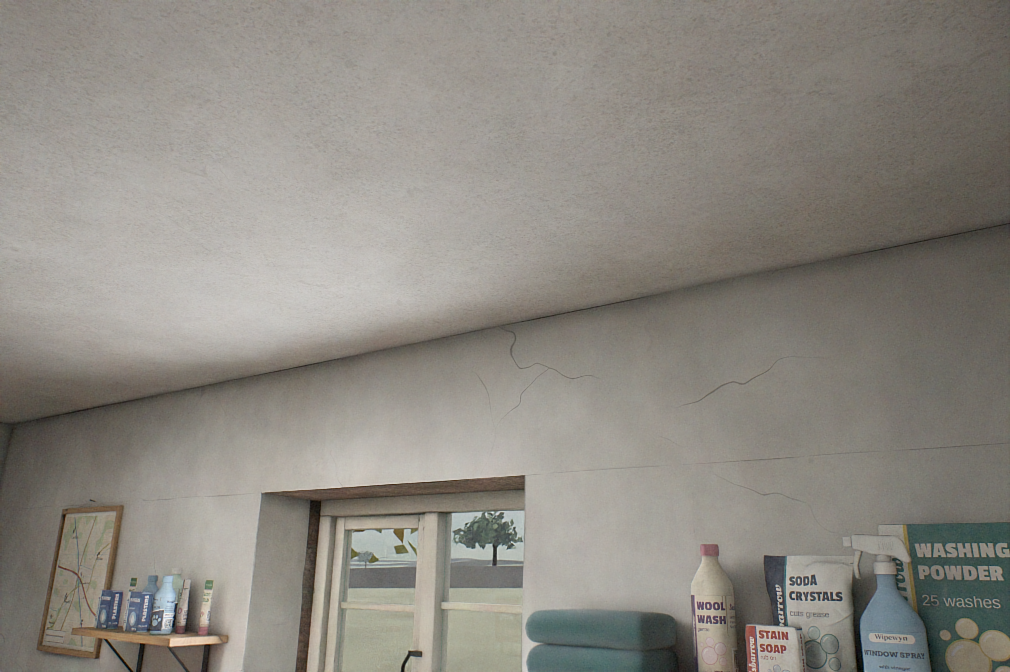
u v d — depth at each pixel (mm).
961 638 1198
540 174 1264
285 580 2457
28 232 1527
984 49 947
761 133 1135
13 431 3591
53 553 3095
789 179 1263
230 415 2633
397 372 2215
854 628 1378
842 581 1338
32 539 3222
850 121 1101
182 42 966
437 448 2059
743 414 1596
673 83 1025
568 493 1790
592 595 1688
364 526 2509
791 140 1151
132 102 1093
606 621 1440
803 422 1523
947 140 1143
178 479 2720
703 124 1116
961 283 1422
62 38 963
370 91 1056
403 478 2100
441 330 2083
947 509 1344
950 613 1214
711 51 961
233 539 2459
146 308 1958
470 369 2060
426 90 1051
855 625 1378
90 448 3132
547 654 1495
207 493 2595
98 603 2530
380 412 2212
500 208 1384
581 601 1700
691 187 1296
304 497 2531
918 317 1449
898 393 1435
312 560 2555
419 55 981
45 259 1659
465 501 2265
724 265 1613
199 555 2535
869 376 1473
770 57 970
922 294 1456
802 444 1513
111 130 1164
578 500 1769
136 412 2995
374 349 2274
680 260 1593
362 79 1031
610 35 937
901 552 1223
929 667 1168
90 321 2072
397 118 1117
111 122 1143
